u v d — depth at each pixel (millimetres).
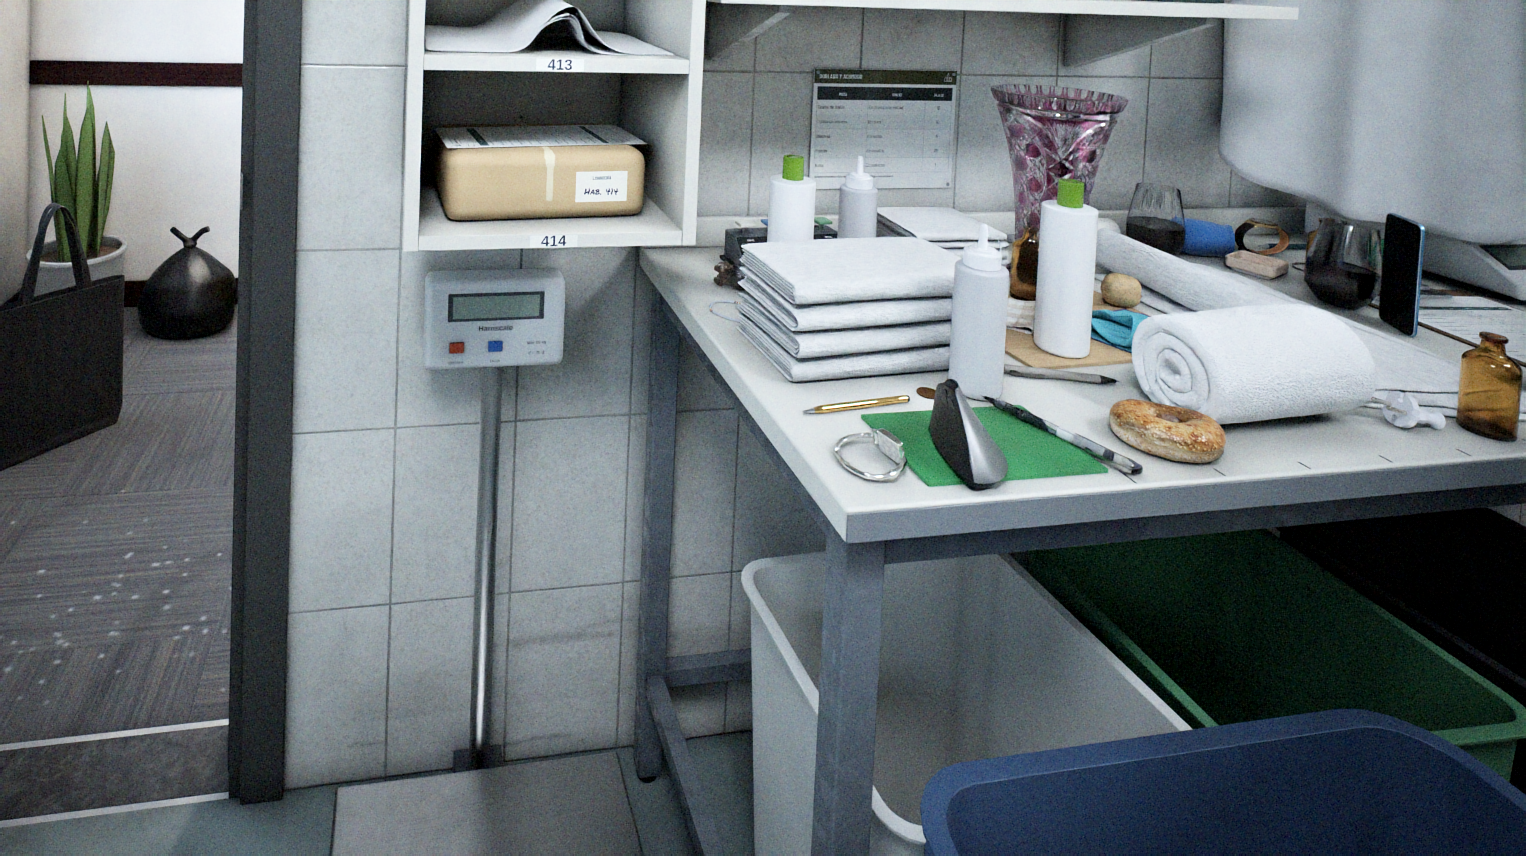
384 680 1403
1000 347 940
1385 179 1331
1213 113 1634
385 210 1368
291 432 1348
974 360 941
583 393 1440
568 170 1098
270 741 1359
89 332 2366
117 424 2434
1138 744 723
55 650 1642
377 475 1386
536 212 1093
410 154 1011
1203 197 1639
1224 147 1548
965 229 1313
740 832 1342
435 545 1407
